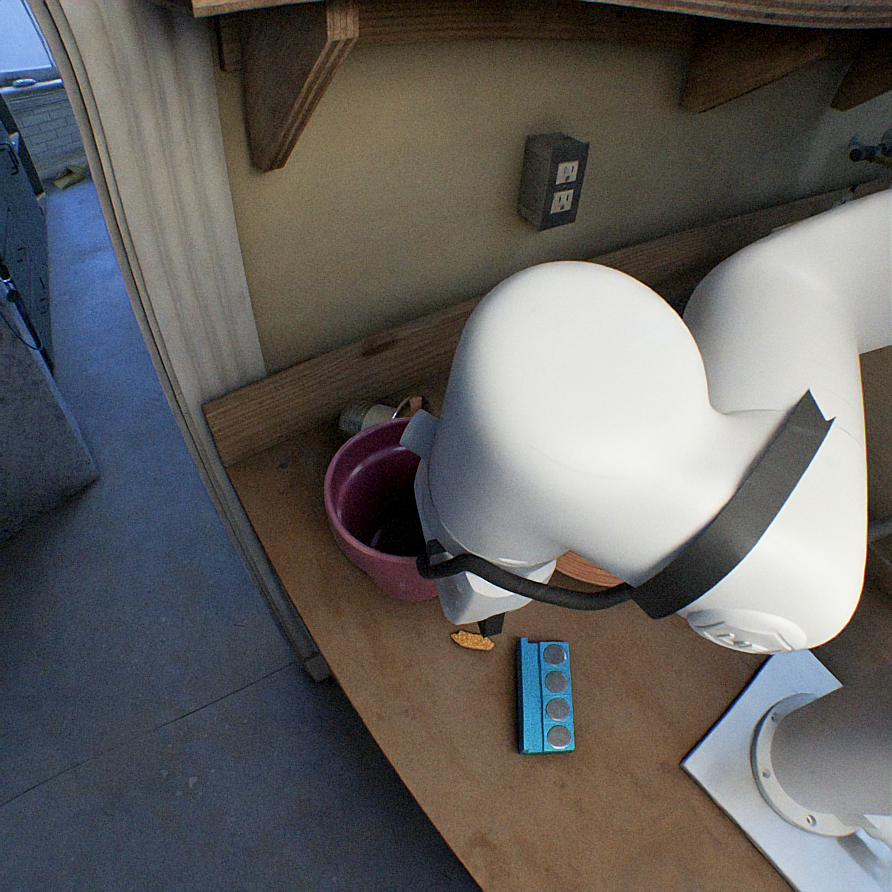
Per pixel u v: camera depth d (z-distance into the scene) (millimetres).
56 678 1185
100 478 1620
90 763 1059
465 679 462
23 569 1378
